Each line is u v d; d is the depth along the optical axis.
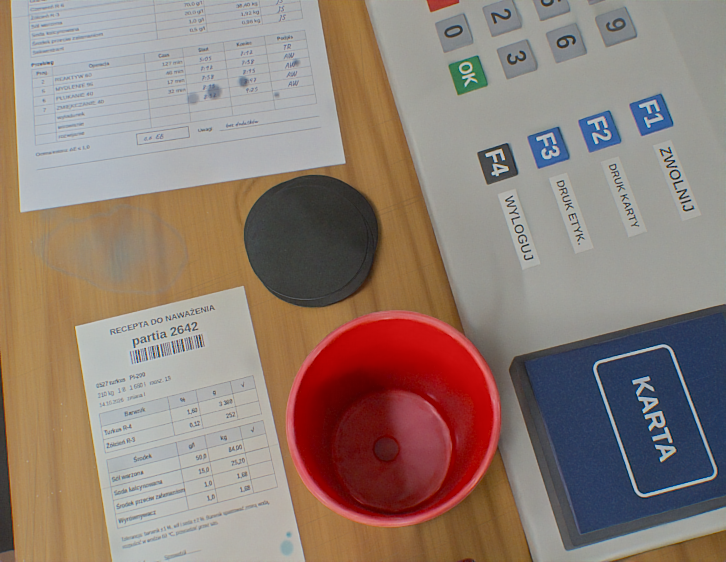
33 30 0.691
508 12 0.644
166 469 0.585
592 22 0.635
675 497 0.526
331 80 0.676
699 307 0.568
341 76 0.677
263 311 0.619
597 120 0.610
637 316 0.573
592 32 0.633
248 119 0.666
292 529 0.573
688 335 0.557
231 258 0.632
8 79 0.679
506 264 0.597
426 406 0.590
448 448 0.581
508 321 0.586
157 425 0.594
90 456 0.589
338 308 0.620
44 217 0.643
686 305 0.570
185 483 0.582
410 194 0.646
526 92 0.629
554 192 0.604
